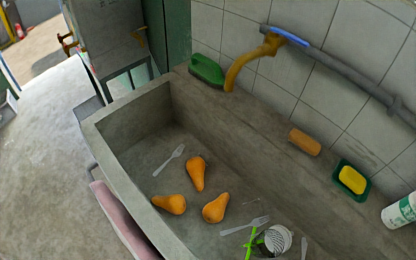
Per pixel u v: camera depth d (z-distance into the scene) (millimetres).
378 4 233
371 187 435
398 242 327
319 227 492
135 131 723
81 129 541
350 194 409
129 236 427
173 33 771
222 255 530
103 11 656
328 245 501
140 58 946
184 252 359
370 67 314
